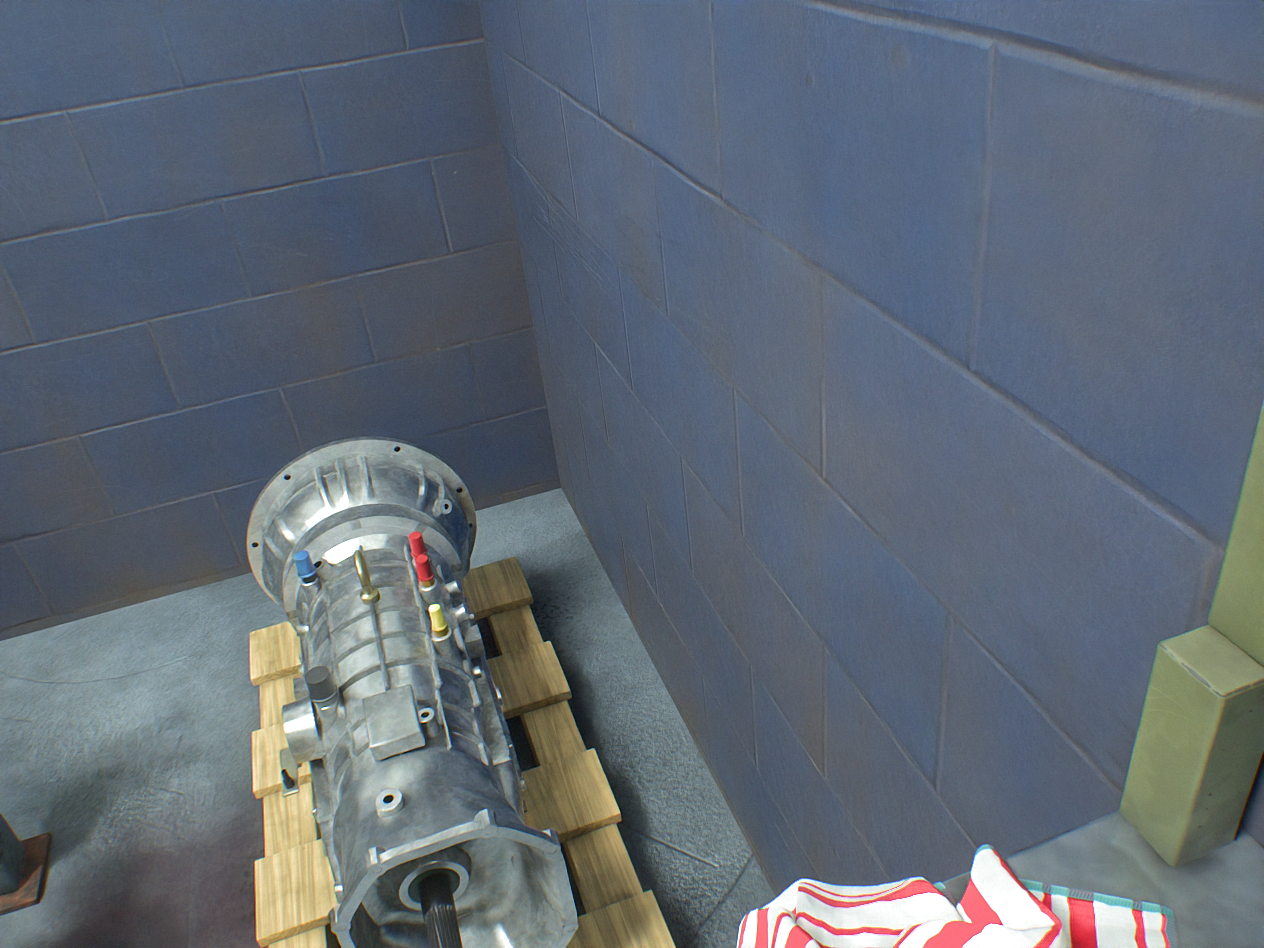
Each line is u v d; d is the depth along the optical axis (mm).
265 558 1701
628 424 1621
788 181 836
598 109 1317
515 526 2376
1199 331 464
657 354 1352
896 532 814
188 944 1530
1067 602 617
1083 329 540
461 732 1312
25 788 1833
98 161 1827
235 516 2248
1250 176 417
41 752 1907
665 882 1543
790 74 783
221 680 2028
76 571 2187
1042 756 690
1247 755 473
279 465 2225
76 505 2117
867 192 719
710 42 914
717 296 1071
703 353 1165
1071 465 579
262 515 1733
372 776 1220
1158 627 544
